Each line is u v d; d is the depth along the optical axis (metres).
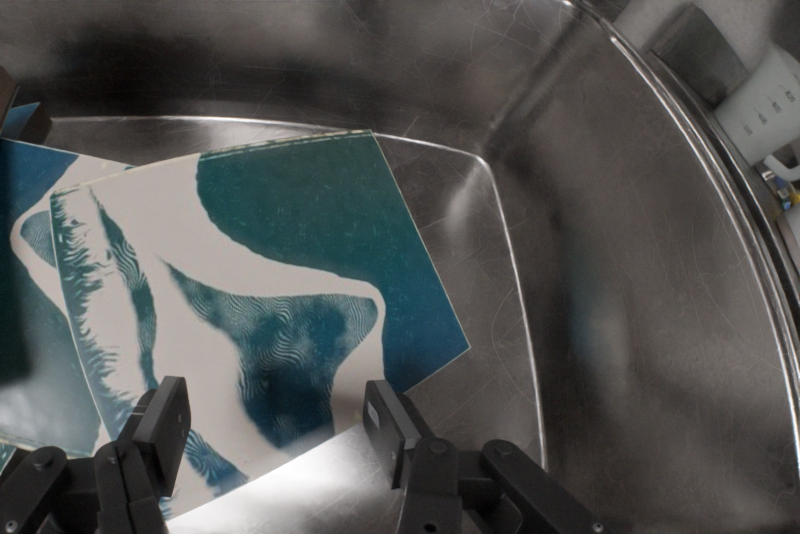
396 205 0.245
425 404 0.242
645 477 0.151
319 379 0.179
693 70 0.297
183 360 0.144
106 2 0.153
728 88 0.307
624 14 0.271
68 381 0.123
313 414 0.170
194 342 0.150
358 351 0.196
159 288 0.147
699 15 0.224
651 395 0.164
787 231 0.190
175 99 0.263
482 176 0.369
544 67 0.257
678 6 0.240
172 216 0.159
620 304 0.200
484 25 0.227
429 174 0.344
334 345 0.190
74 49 0.177
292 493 0.187
